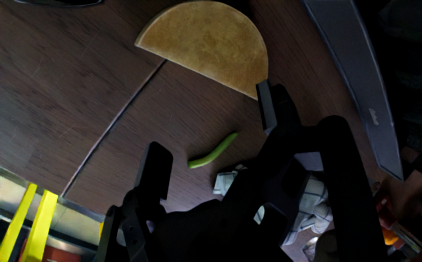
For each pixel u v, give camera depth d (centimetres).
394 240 69.5
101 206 26.3
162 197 14.3
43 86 17.9
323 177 35.3
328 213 34.2
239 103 26.6
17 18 14.5
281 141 8.5
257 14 22.1
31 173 21.0
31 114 18.5
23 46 15.7
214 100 25.2
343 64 27.1
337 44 24.4
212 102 25.3
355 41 21.2
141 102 22.4
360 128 38.2
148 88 22.0
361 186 5.7
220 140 28.1
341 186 6.1
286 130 8.4
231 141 27.6
